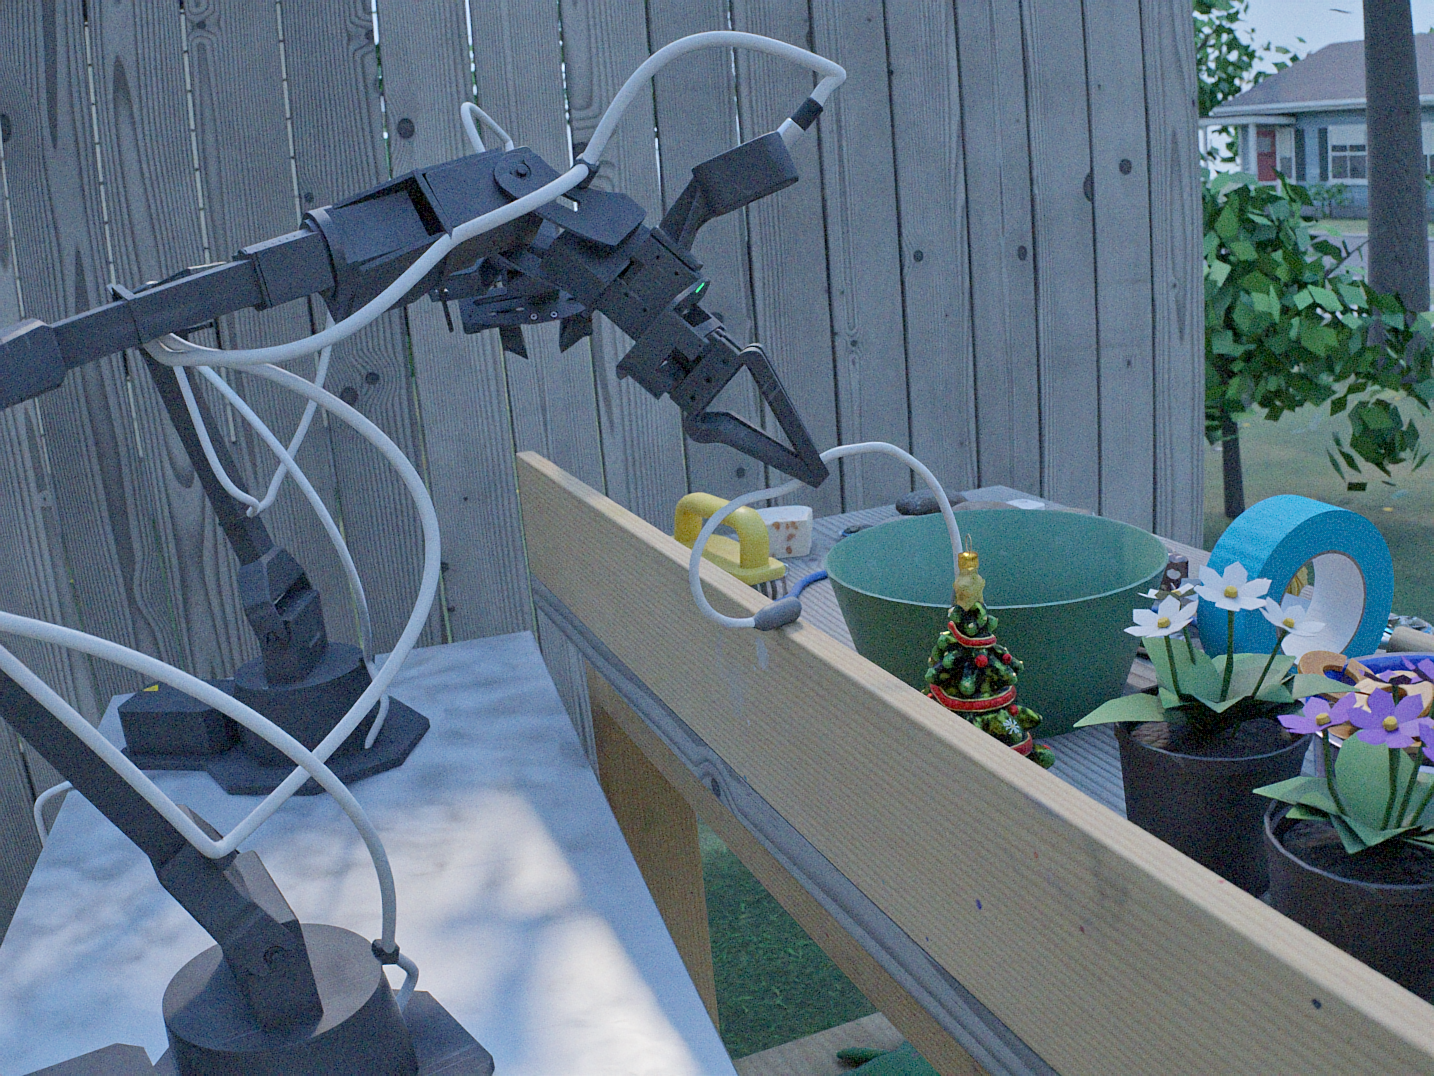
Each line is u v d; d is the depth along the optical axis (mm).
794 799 692
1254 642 756
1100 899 433
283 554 1107
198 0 1679
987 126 2234
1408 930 432
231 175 1762
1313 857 475
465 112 1035
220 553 1882
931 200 2224
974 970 530
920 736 541
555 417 2047
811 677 640
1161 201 2424
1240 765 542
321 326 1868
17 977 766
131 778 513
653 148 2007
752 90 2049
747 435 627
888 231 2205
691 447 2152
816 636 653
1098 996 443
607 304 623
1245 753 570
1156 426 2542
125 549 1821
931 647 763
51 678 1813
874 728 582
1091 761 748
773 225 2118
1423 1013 310
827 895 672
